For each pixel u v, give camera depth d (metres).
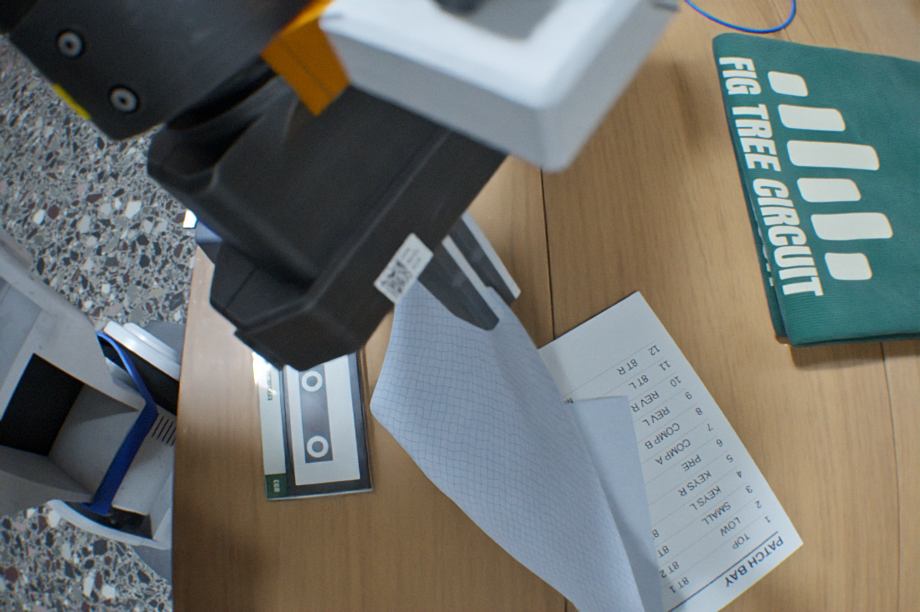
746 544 0.379
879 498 0.384
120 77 0.108
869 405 0.409
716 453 0.402
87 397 0.477
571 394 0.419
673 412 0.412
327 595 0.379
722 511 0.388
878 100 0.463
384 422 0.400
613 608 0.287
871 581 0.363
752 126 0.453
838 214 0.429
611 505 0.391
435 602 0.377
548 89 0.068
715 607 0.366
